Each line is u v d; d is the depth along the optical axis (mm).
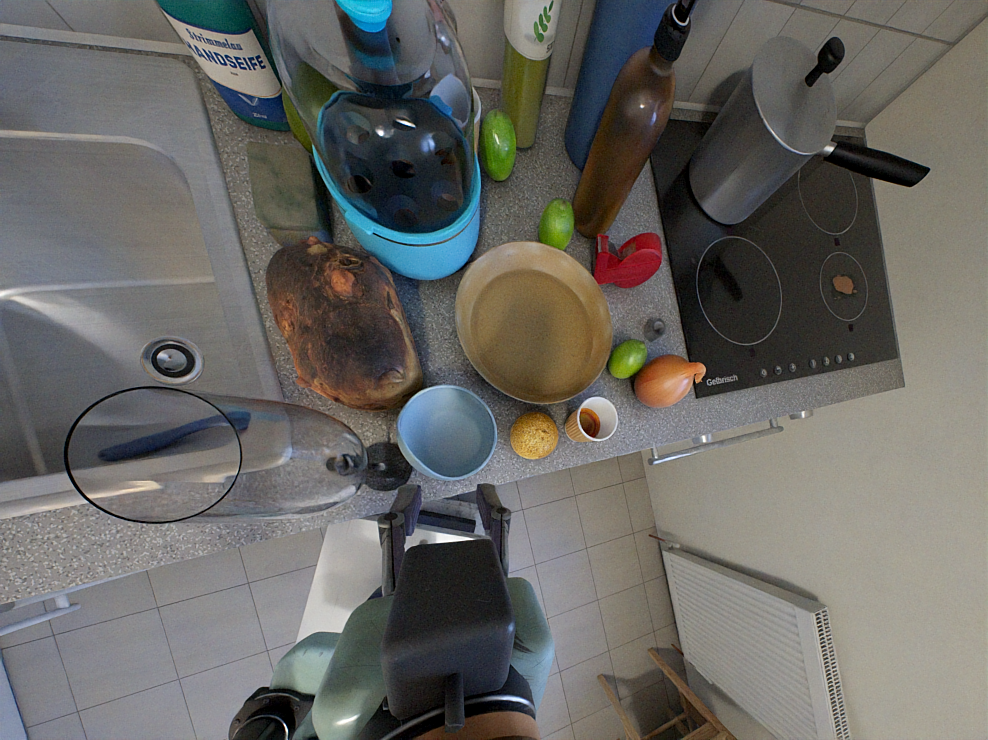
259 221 262
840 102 461
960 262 453
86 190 289
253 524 284
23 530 244
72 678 910
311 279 216
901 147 482
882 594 641
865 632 688
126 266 369
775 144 324
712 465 1019
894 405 558
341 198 235
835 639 756
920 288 496
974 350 459
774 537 856
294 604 1061
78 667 914
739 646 984
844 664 749
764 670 905
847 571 696
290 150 267
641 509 1432
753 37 357
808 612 730
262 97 264
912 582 590
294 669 304
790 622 788
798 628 765
